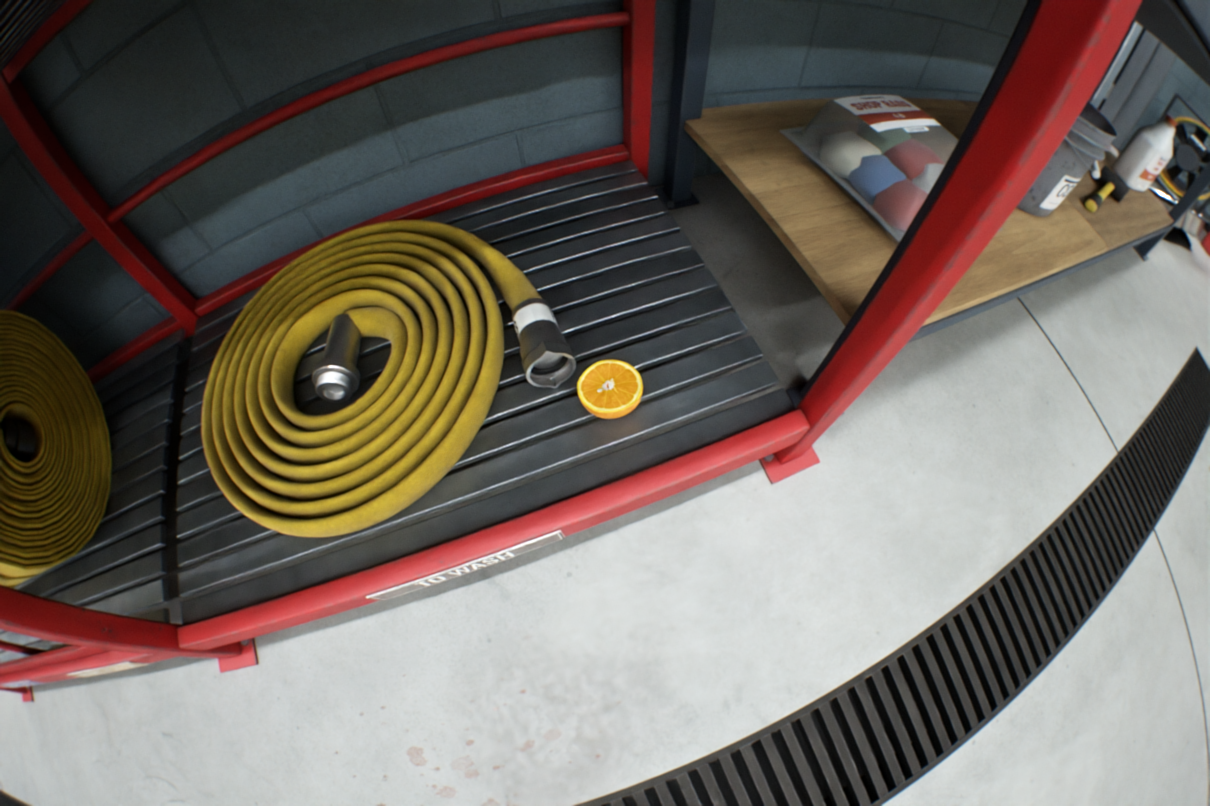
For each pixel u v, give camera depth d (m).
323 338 0.608
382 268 0.604
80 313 0.507
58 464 0.383
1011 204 0.223
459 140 0.680
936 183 0.330
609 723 0.509
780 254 0.850
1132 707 0.432
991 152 0.202
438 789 0.459
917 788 0.445
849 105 0.561
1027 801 0.402
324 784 0.444
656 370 0.581
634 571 0.596
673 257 0.667
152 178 0.442
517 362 0.586
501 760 0.483
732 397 0.564
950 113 0.836
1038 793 0.404
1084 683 0.474
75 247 0.391
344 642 0.540
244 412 0.509
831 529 0.618
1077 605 0.546
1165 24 0.203
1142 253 0.966
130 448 0.523
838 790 0.457
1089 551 0.580
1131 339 0.799
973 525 0.612
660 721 0.510
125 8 0.221
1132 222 0.730
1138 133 0.708
